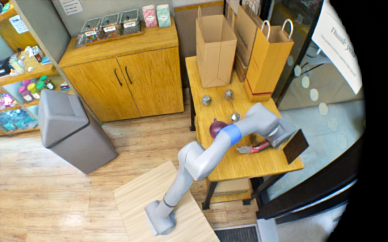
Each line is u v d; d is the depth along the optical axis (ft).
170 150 5.796
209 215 4.537
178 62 4.565
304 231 3.839
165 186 2.631
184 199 2.483
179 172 1.493
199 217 2.317
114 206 5.073
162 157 5.704
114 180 5.531
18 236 4.886
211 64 2.898
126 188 2.710
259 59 2.408
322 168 2.051
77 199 5.358
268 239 3.938
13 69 4.623
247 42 2.853
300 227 3.919
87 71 4.687
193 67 3.702
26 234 4.905
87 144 4.821
